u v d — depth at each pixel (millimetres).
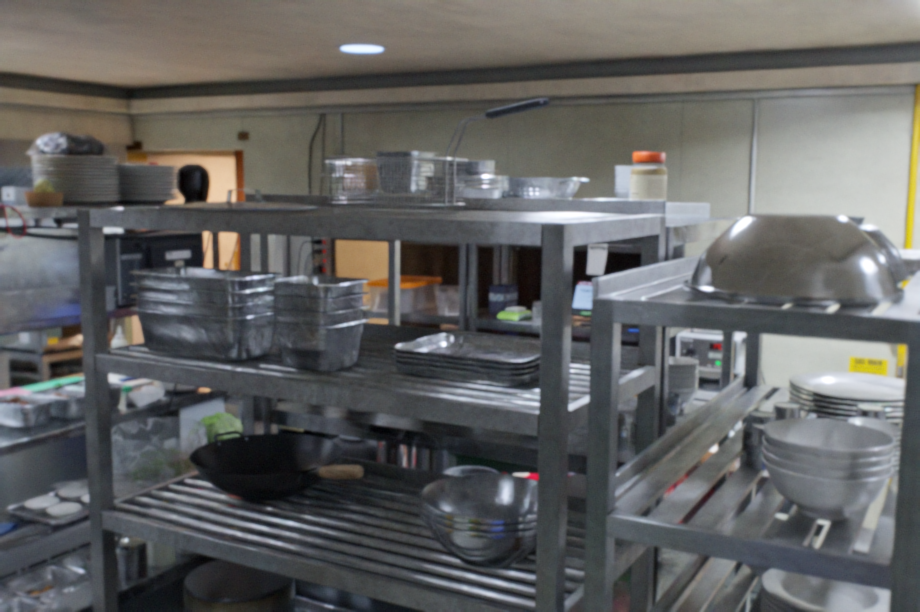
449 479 2003
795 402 2260
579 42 3786
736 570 2696
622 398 1863
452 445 2387
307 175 5279
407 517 2154
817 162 4005
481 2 2972
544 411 1599
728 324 1457
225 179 6709
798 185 4051
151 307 2104
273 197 2520
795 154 4043
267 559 1934
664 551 2616
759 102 4091
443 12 3151
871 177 3911
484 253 5460
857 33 3505
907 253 2246
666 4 2978
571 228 1572
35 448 3746
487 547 1787
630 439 2336
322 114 5187
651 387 2048
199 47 4020
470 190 2405
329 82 5115
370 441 3235
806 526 1538
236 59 4402
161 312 2074
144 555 2414
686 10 3077
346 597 2587
